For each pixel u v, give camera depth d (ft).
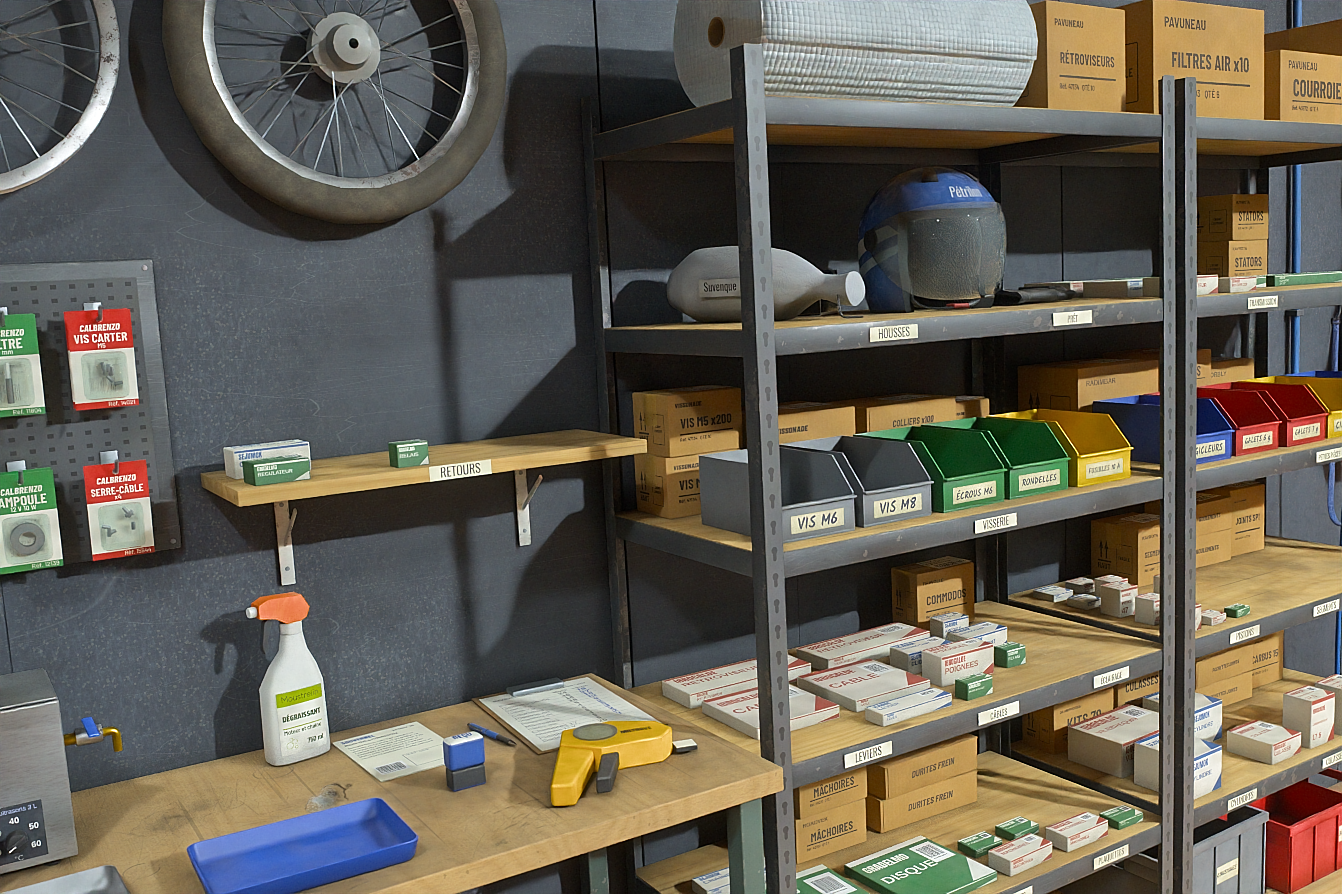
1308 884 9.649
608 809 5.630
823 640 8.645
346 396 6.718
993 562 9.276
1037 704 7.353
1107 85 7.559
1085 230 9.717
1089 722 9.252
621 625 7.553
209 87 5.956
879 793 8.189
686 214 7.763
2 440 5.802
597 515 7.606
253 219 6.381
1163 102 7.496
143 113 6.059
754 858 6.091
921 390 8.936
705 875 7.574
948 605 8.665
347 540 6.787
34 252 5.857
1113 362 9.123
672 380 7.811
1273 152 10.356
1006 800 8.592
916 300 7.913
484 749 6.452
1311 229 11.346
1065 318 7.187
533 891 7.587
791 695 7.220
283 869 5.161
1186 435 7.878
